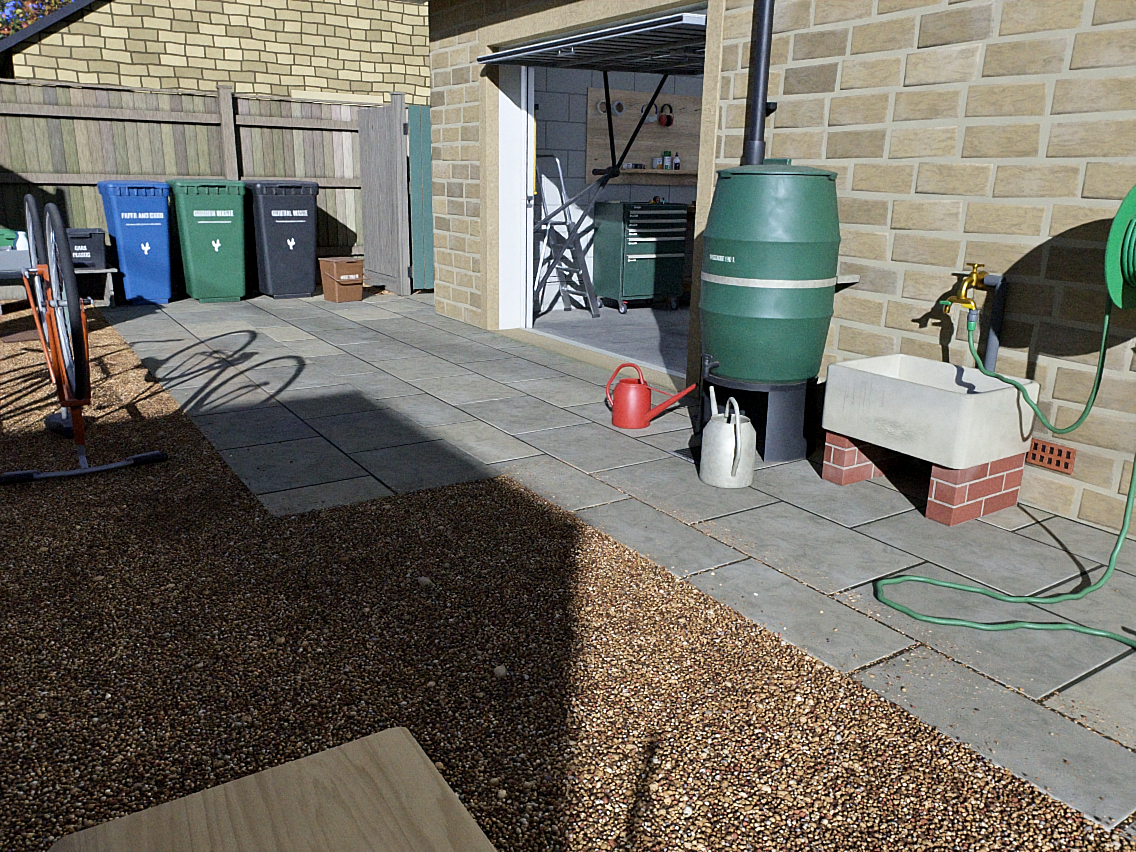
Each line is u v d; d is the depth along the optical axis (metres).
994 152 3.145
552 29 5.349
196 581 2.508
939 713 1.945
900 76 3.420
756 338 3.514
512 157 6.364
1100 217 2.876
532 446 3.807
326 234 9.013
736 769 1.752
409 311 7.438
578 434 3.989
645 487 3.327
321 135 8.748
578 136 7.374
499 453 3.693
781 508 3.145
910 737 1.862
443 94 6.694
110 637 2.188
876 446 3.435
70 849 1.380
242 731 1.843
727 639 2.244
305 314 7.164
